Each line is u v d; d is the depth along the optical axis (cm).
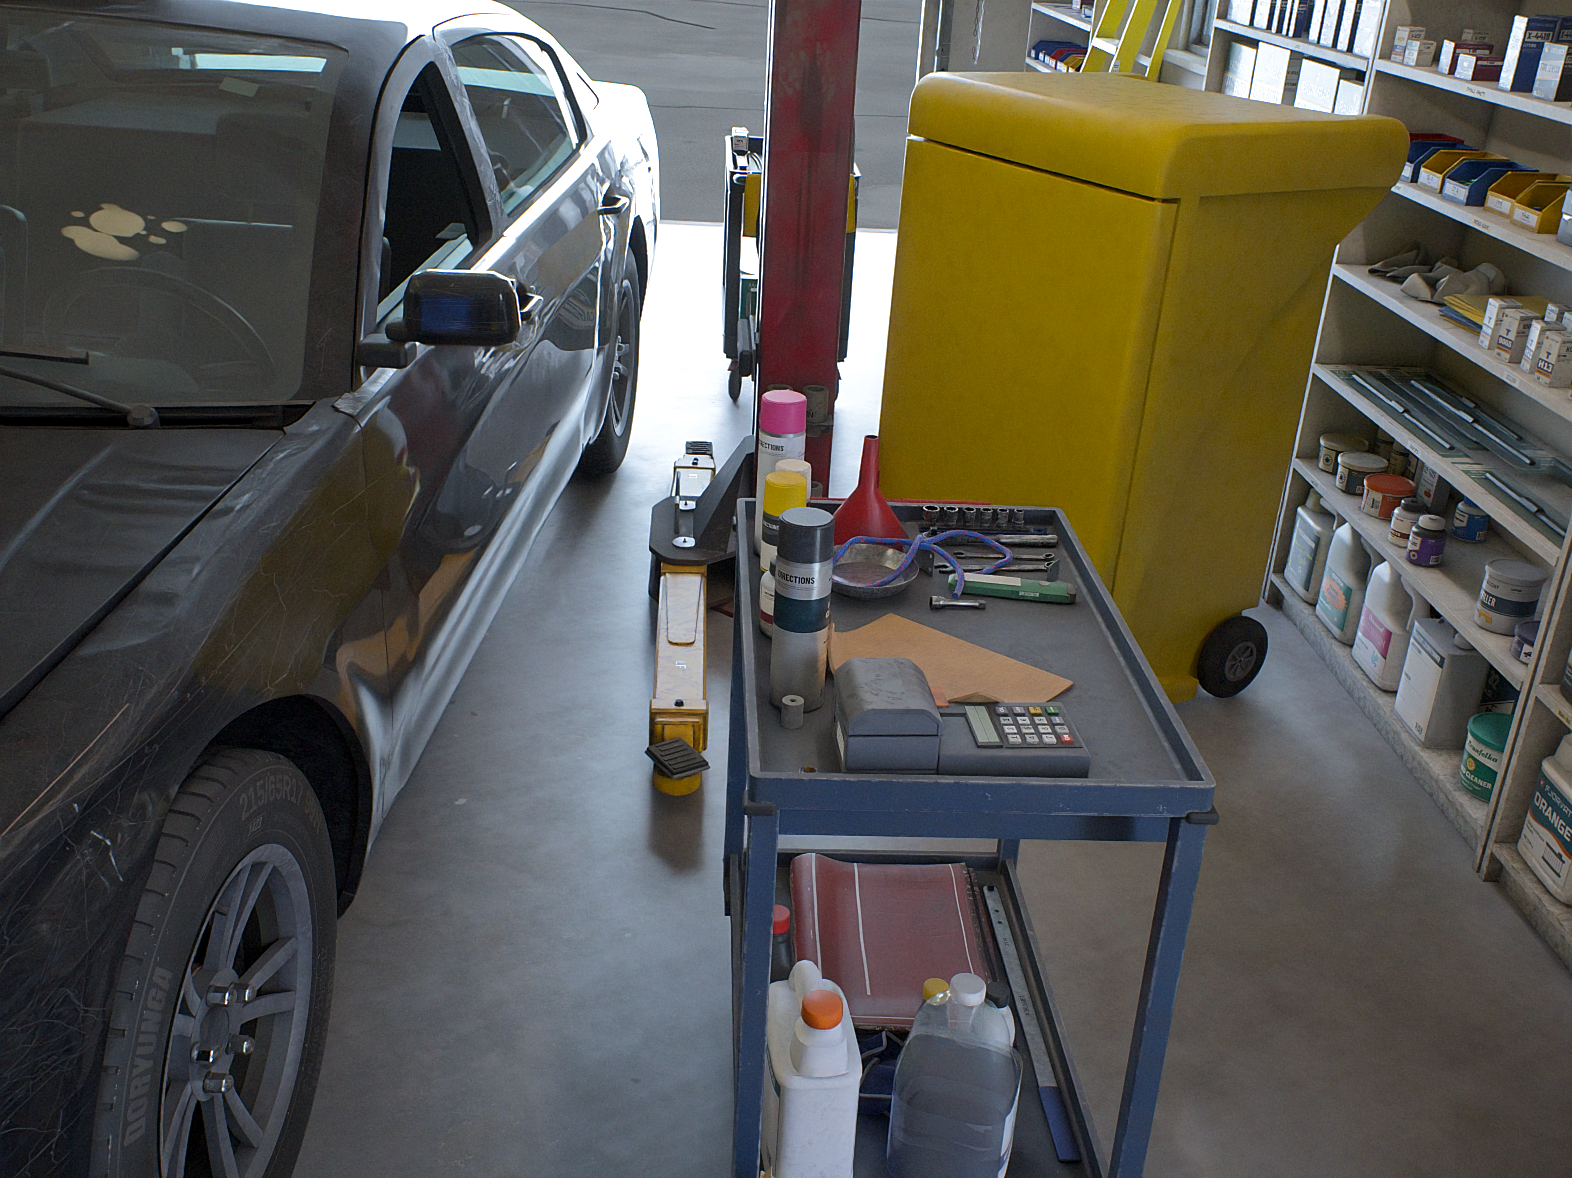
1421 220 368.3
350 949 261.6
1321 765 333.4
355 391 234.2
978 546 228.4
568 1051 241.6
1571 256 273.3
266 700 184.5
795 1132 188.6
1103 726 180.6
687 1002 253.2
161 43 280.4
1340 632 367.4
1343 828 311.1
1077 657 196.6
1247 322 315.3
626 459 486.0
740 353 363.9
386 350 234.5
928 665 191.6
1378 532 347.9
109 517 191.0
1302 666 376.3
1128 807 164.4
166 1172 175.0
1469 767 307.0
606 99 477.9
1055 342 317.5
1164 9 608.3
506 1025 246.3
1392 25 349.6
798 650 176.3
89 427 219.9
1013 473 335.8
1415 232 369.4
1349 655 362.7
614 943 266.2
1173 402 312.9
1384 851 304.3
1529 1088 245.6
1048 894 285.4
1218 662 350.5
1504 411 349.1
